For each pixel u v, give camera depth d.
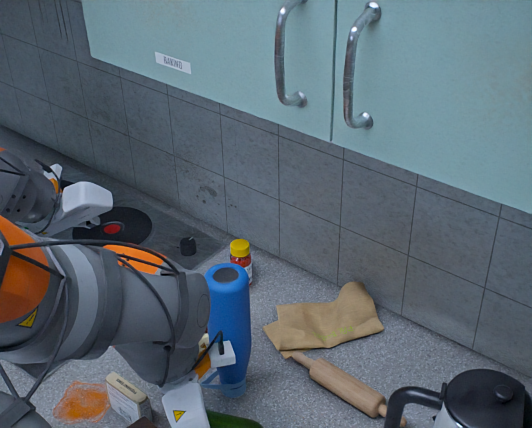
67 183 1.816
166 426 1.217
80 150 1.895
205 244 1.615
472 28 0.702
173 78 1.017
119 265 0.837
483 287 1.261
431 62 0.747
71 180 1.842
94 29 1.079
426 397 0.996
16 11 1.779
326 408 1.242
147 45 1.019
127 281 0.830
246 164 1.505
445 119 0.769
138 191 1.806
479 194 0.786
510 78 0.701
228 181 1.568
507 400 0.947
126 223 1.671
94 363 1.337
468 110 0.746
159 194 1.759
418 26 0.737
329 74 0.839
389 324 1.406
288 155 1.414
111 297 0.798
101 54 1.097
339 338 1.356
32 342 0.702
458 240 1.248
